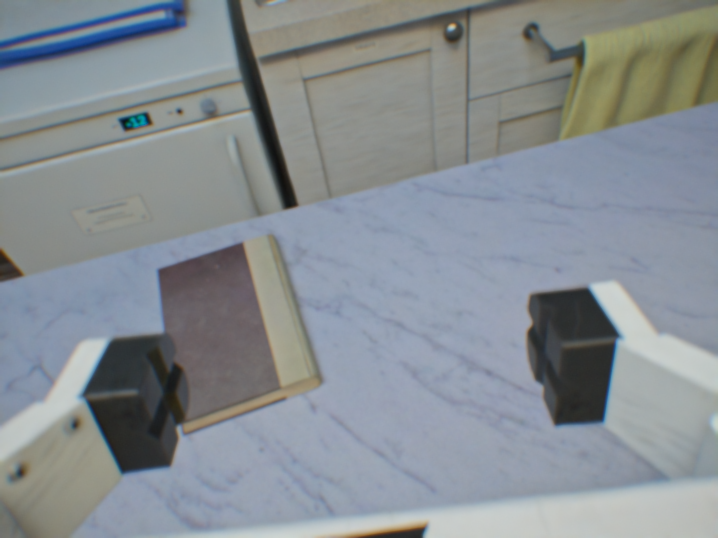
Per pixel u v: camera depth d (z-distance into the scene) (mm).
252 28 780
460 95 956
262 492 508
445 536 53
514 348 573
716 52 898
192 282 652
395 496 492
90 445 89
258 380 556
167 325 615
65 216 967
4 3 1010
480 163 764
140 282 696
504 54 920
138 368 92
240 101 897
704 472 72
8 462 78
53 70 902
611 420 93
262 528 57
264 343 584
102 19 931
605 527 52
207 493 514
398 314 618
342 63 865
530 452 503
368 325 613
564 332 89
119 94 836
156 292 682
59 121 843
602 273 621
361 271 665
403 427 533
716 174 698
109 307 676
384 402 552
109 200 965
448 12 847
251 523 492
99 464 92
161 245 735
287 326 595
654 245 637
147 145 910
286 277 646
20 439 80
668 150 736
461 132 1012
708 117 769
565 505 55
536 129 1056
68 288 705
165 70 857
